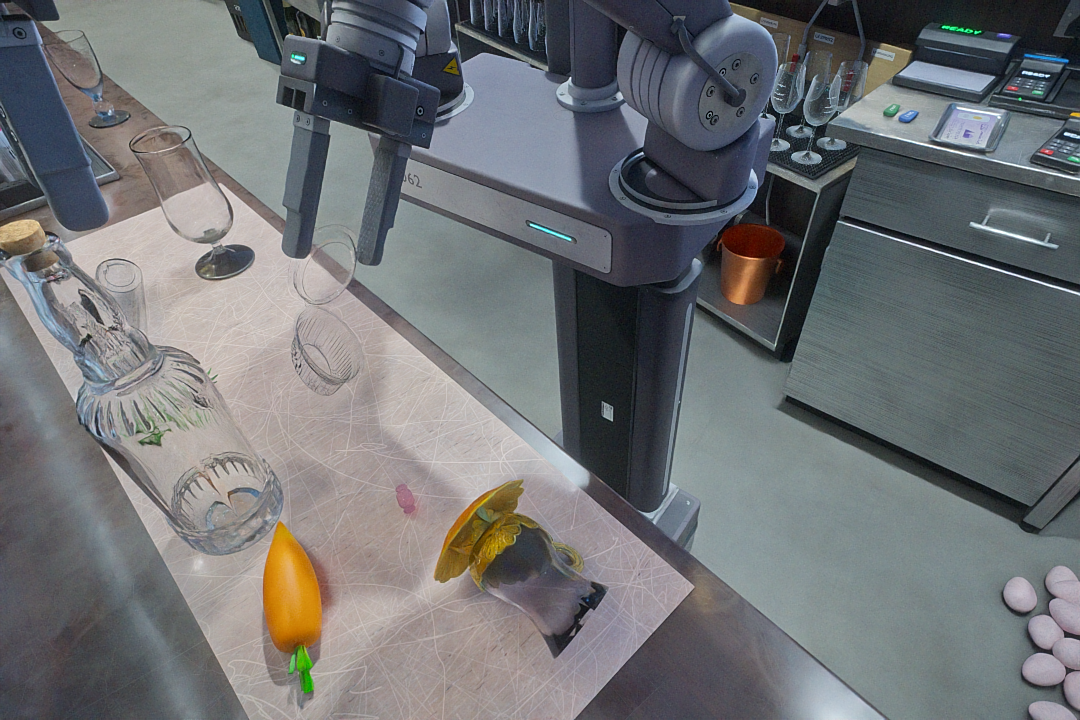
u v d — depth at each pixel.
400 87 0.470
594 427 1.338
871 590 1.553
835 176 1.634
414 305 2.393
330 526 0.592
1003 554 1.601
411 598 0.539
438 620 0.525
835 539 1.648
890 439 1.717
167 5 5.059
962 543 1.625
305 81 0.450
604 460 1.396
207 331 0.793
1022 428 1.467
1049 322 1.298
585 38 0.724
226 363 0.751
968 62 1.391
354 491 0.617
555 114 0.764
